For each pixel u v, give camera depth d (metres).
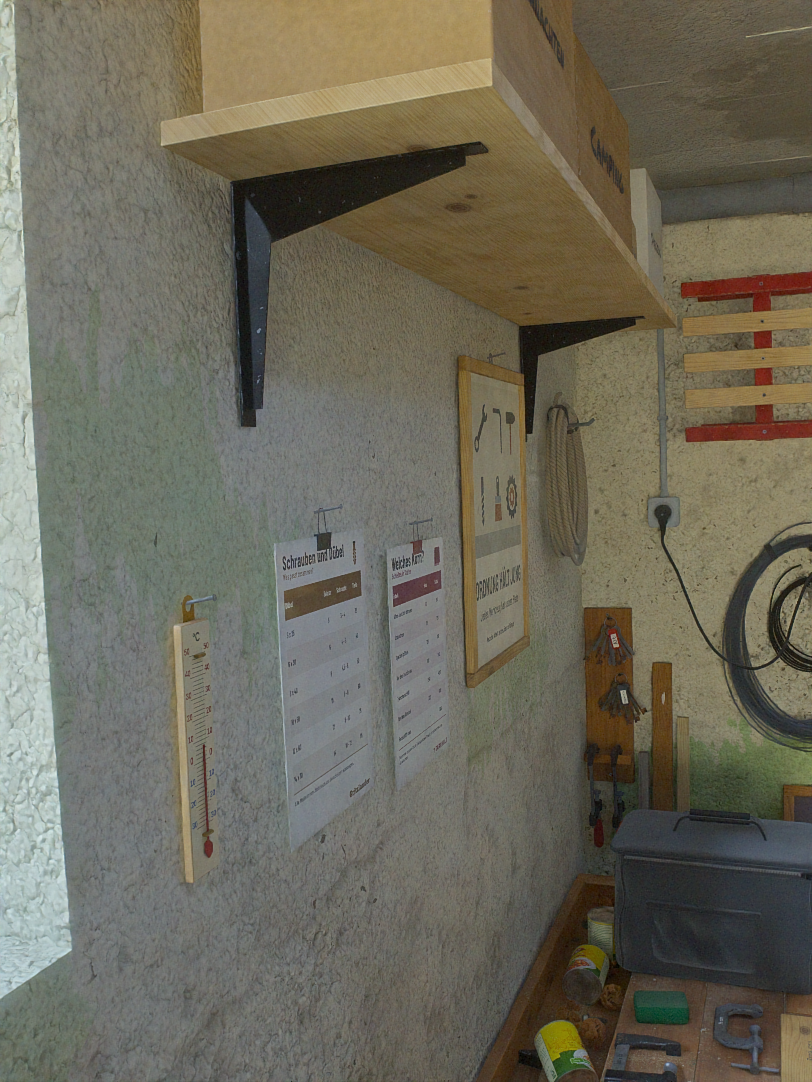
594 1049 1.688
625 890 1.829
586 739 2.448
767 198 2.092
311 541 0.991
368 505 1.161
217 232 0.850
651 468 2.338
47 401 0.649
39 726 0.662
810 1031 1.575
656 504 2.293
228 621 0.863
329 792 1.024
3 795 0.679
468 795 1.527
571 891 2.204
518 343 1.851
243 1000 0.883
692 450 2.299
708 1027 1.641
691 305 2.274
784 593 2.233
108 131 0.709
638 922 1.818
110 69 0.710
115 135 0.717
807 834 1.827
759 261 2.213
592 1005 1.840
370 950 1.148
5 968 0.644
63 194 0.663
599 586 2.405
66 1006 0.656
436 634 1.349
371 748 1.130
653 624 2.366
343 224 1.034
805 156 2.032
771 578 2.262
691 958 1.778
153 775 0.756
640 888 1.811
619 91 1.652
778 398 2.009
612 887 2.241
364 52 0.729
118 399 0.721
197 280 0.821
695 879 1.770
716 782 2.344
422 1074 1.316
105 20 0.703
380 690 1.190
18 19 0.625
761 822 1.832
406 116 0.721
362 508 1.144
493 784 1.647
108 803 0.702
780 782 2.292
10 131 0.631
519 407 1.784
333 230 1.058
